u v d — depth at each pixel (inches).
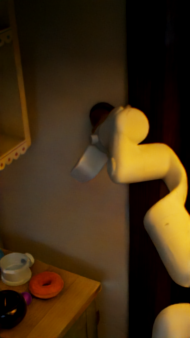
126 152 38.91
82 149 53.47
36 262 63.78
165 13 39.39
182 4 41.74
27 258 60.77
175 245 35.00
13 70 45.57
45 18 45.62
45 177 58.89
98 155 44.36
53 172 57.74
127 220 56.38
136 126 39.01
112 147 39.58
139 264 59.00
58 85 49.85
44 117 53.39
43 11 45.23
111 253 60.95
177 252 34.79
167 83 44.24
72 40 45.73
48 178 58.74
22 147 50.32
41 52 48.33
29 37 47.89
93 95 48.49
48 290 57.79
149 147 39.87
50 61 48.49
